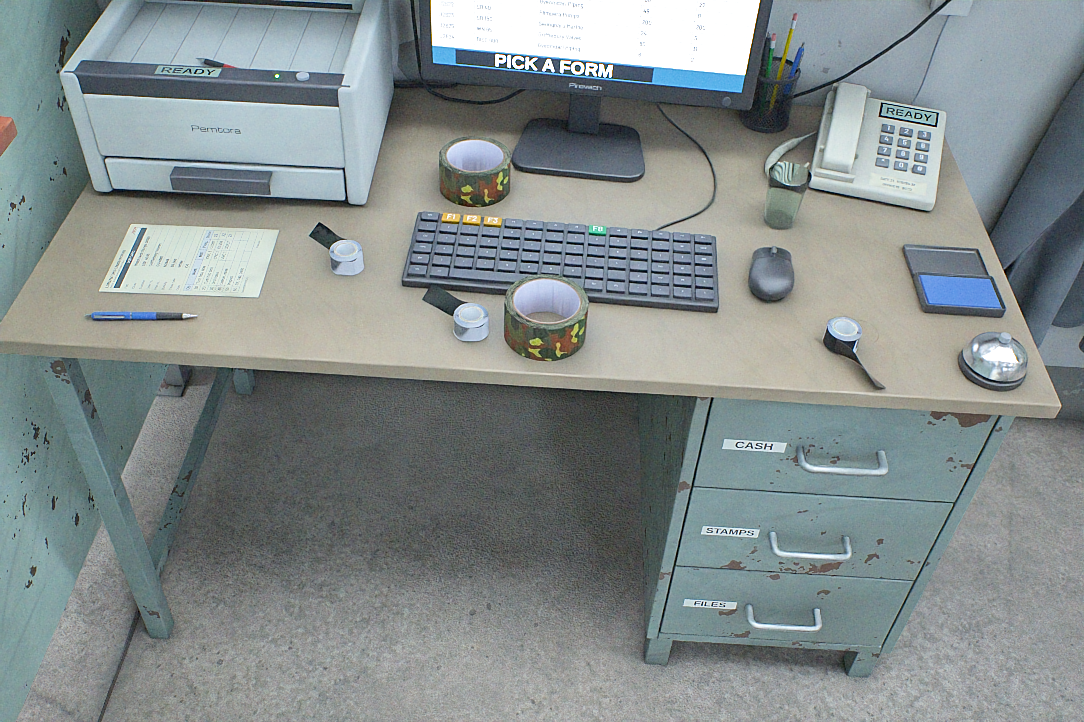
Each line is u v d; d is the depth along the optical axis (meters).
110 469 1.556
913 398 1.317
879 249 1.531
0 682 1.559
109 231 1.483
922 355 1.370
